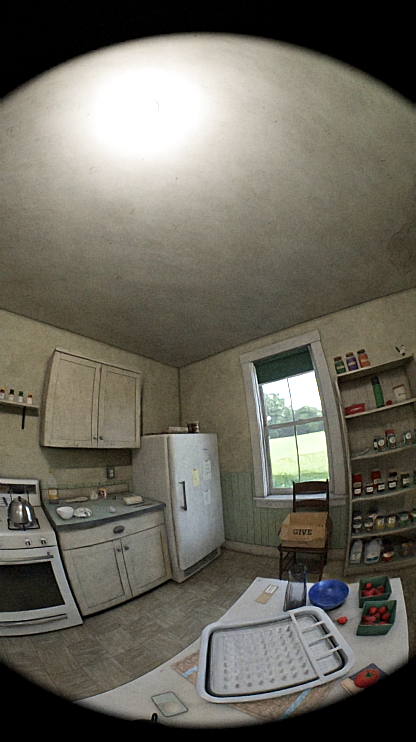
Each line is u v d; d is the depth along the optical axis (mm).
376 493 1032
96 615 642
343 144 322
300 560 1356
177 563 1303
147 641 495
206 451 1930
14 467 1033
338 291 1428
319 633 177
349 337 1615
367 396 1429
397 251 853
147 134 378
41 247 793
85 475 1533
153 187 652
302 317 1854
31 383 1334
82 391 1466
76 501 1267
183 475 1598
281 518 1654
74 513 1002
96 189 587
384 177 391
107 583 834
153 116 296
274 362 2120
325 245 989
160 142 428
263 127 354
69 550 769
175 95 207
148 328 1900
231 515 1996
